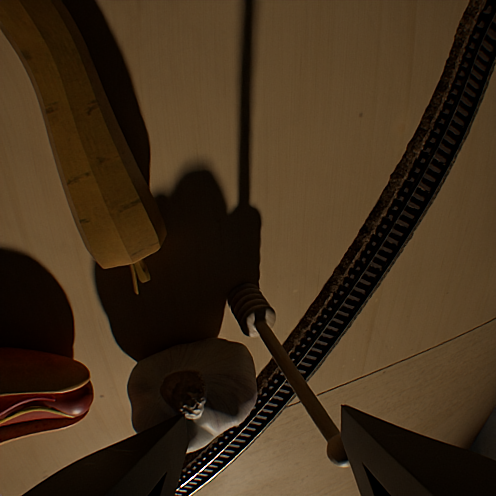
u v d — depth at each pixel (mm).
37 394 146
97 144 118
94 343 180
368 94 183
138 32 126
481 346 391
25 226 140
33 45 100
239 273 199
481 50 195
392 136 202
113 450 69
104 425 207
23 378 141
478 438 597
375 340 287
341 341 268
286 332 238
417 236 251
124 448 71
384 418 362
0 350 145
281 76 160
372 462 75
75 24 108
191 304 195
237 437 259
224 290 200
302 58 160
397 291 270
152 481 70
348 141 191
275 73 158
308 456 331
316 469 354
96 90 115
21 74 116
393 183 215
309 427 306
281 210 192
